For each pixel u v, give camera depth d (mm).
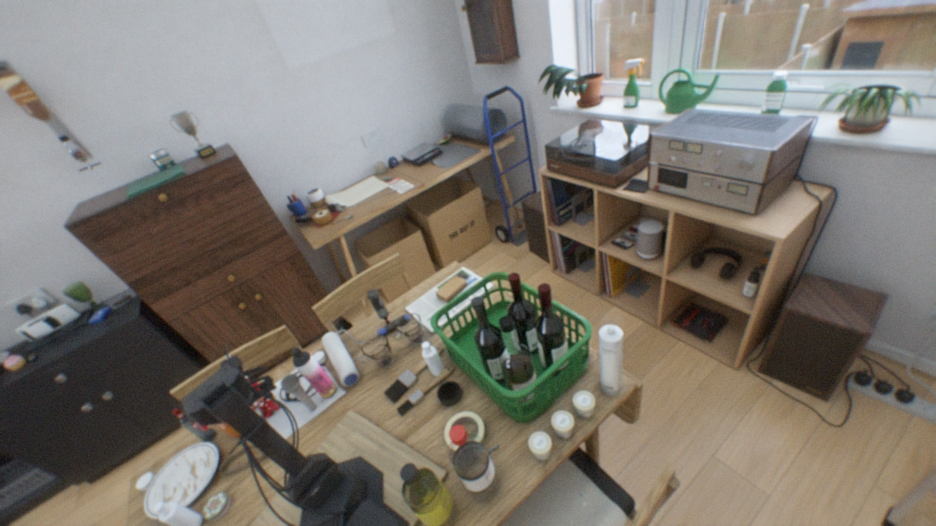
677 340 1867
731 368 1690
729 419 1531
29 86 1567
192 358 2099
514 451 894
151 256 1767
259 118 2124
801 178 1386
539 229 2441
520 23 2159
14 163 1663
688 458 1459
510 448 902
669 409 1619
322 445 1019
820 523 1224
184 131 1833
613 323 2043
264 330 2235
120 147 1840
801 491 1298
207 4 1816
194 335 2018
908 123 1265
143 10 1703
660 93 1804
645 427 1586
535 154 2666
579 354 938
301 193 2419
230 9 1871
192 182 1744
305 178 2396
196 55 1866
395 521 776
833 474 1313
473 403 1020
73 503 1995
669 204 1510
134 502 1039
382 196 2272
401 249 2464
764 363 1599
